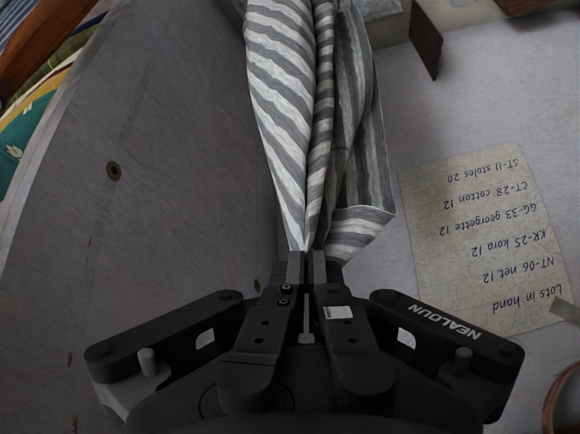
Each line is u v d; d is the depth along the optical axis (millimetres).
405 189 412
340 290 133
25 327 140
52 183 178
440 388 81
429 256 362
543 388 248
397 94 490
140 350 99
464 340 97
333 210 212
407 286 358
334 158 218
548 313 277
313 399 82
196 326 114
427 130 440
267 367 82
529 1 379
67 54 355
